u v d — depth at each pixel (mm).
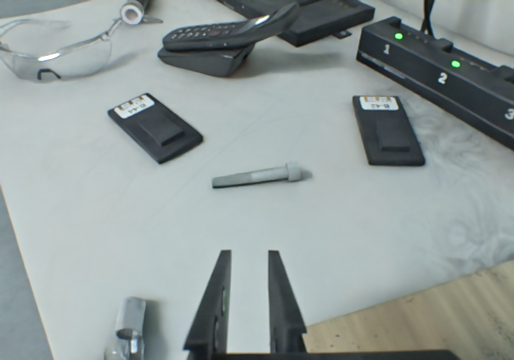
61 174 310
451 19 493
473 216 278
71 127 355
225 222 275
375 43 404
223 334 103
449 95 358
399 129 329
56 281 241
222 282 101
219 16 531
